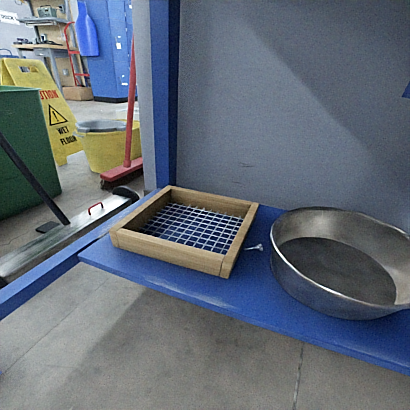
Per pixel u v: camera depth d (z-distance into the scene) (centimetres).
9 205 79.6
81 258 46.1
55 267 43.0
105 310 52.9
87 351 44.4
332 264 47.7
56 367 41.3
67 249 47.1
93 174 118.2
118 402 37.4
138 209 52.8
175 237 51.4
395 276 44.4
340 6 40.7
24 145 76.1
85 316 51.1
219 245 51.6
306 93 51.5
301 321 36.1
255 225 59.3
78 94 343.5
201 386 40.5
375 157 54.1
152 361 43.8
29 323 48.4
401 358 31.4
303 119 55.0
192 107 63.1
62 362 42.2
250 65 52.1
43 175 87.2
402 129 48.8
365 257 50.1
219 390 40.0
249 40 49.1
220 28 49.6
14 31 488.9
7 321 48.3
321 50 45.8
